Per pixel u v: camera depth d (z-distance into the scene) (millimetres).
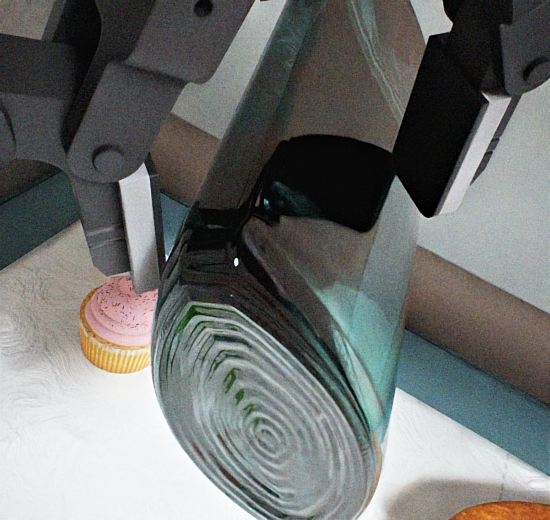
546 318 572
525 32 117
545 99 477
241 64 561
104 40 92
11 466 387
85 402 431
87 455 405
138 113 100
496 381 571
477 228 545
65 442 407
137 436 424
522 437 529
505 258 548
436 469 478
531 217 522
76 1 104
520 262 544
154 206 119
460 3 134
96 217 121
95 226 123
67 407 425
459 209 543
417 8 483
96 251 129
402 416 505
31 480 384
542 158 497
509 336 596
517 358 603
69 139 100
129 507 389
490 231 541
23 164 658
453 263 570
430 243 569
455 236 556
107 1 92
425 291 609
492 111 134
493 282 563
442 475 475
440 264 589
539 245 531
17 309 471
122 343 433
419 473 470
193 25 85
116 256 132
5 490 376
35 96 97
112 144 102
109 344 431
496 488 482
